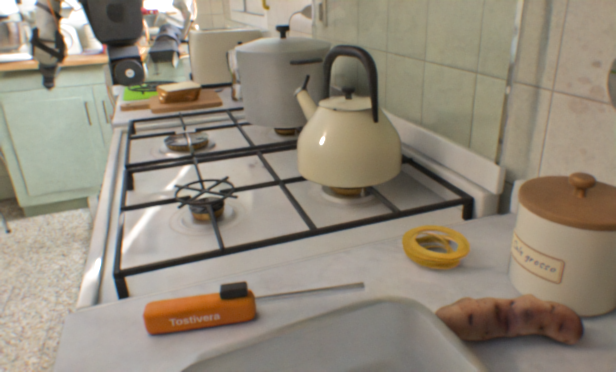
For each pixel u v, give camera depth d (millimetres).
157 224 708
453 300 476
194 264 600
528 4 592
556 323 399
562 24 548
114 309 480
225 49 1536
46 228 2489
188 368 326
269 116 1014
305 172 734
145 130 1201
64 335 446
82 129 2519
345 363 383
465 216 682
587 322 439
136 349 425
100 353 422
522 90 625
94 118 2525
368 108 704
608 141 515
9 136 2411
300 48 965
